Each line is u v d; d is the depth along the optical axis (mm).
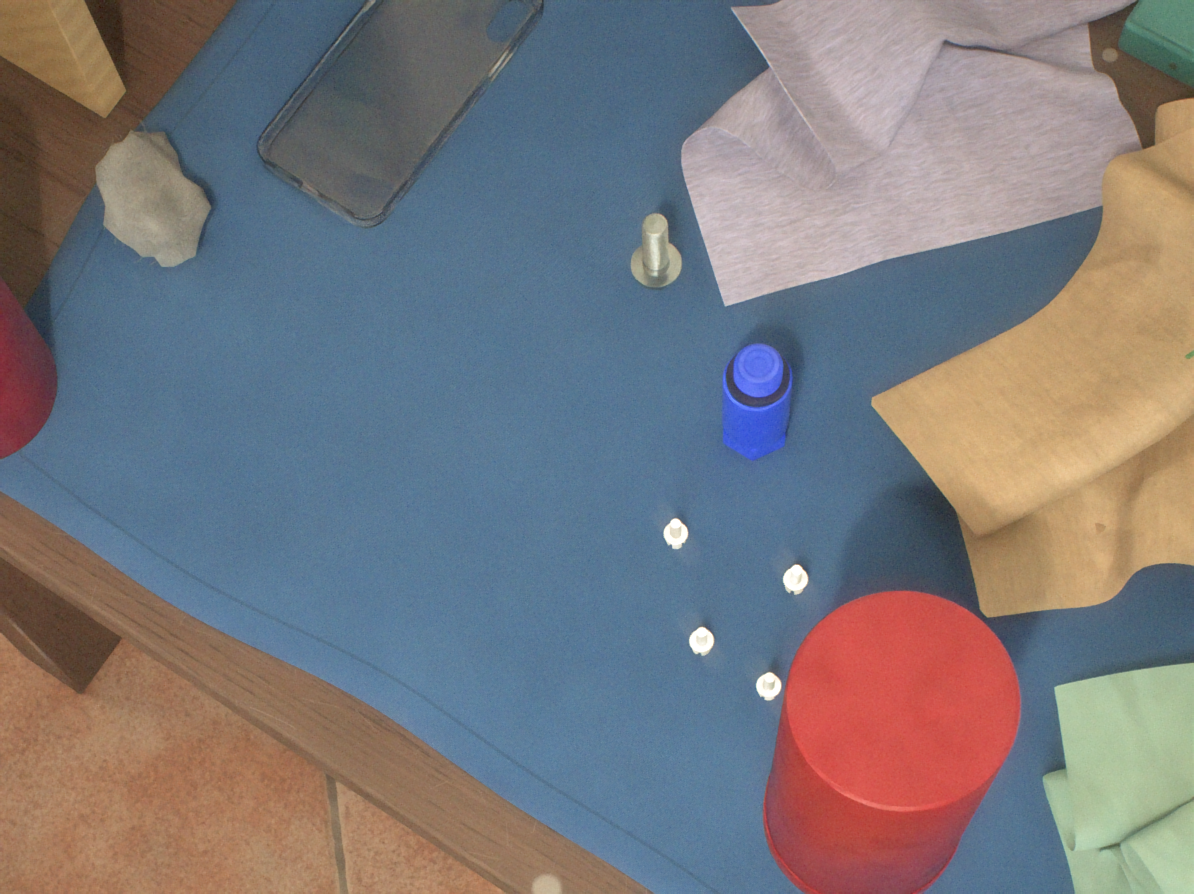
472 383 1085
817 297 1074
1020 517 1006
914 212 1078
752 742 1027
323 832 1826
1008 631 1026
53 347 1113
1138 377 994
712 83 1106
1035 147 1077
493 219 1104
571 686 1042
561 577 1056
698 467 1060
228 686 1063
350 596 1065
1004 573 1015
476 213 1105
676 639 1043
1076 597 1022
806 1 1106
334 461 1082
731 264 1082
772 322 1073
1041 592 1016
